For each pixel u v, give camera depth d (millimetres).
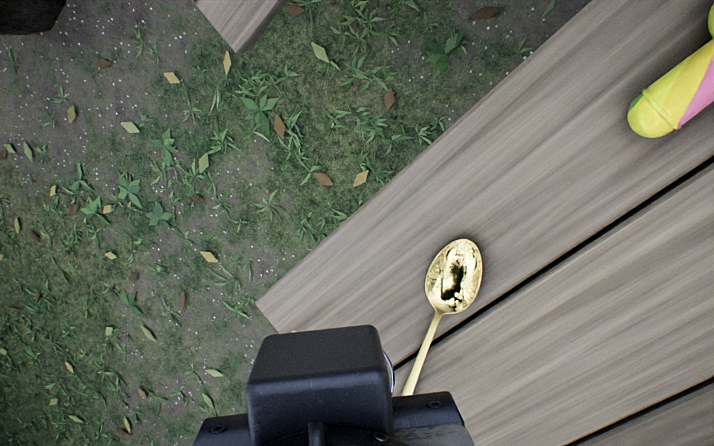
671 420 449
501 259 467
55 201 1777
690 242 408
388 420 130
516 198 448
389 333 530
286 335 158
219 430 154
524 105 426
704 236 403
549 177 433
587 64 401
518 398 497
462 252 474
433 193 474
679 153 394
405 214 490
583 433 482
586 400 472
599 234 441
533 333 474
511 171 444
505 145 440
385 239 504
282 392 128
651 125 368
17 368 2116
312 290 551
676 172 399
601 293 443
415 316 514
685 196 401
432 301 492
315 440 114
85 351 1930
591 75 402
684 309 422
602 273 438
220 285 1601
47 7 1514
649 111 366
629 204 416
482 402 512
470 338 499
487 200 458
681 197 402
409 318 517
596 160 417
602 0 387
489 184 453
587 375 466
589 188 424
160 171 1575
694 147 390
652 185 407
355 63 1261
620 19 386
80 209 1741
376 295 524
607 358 455
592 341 456
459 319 498
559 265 451
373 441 120
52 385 2062
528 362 483
